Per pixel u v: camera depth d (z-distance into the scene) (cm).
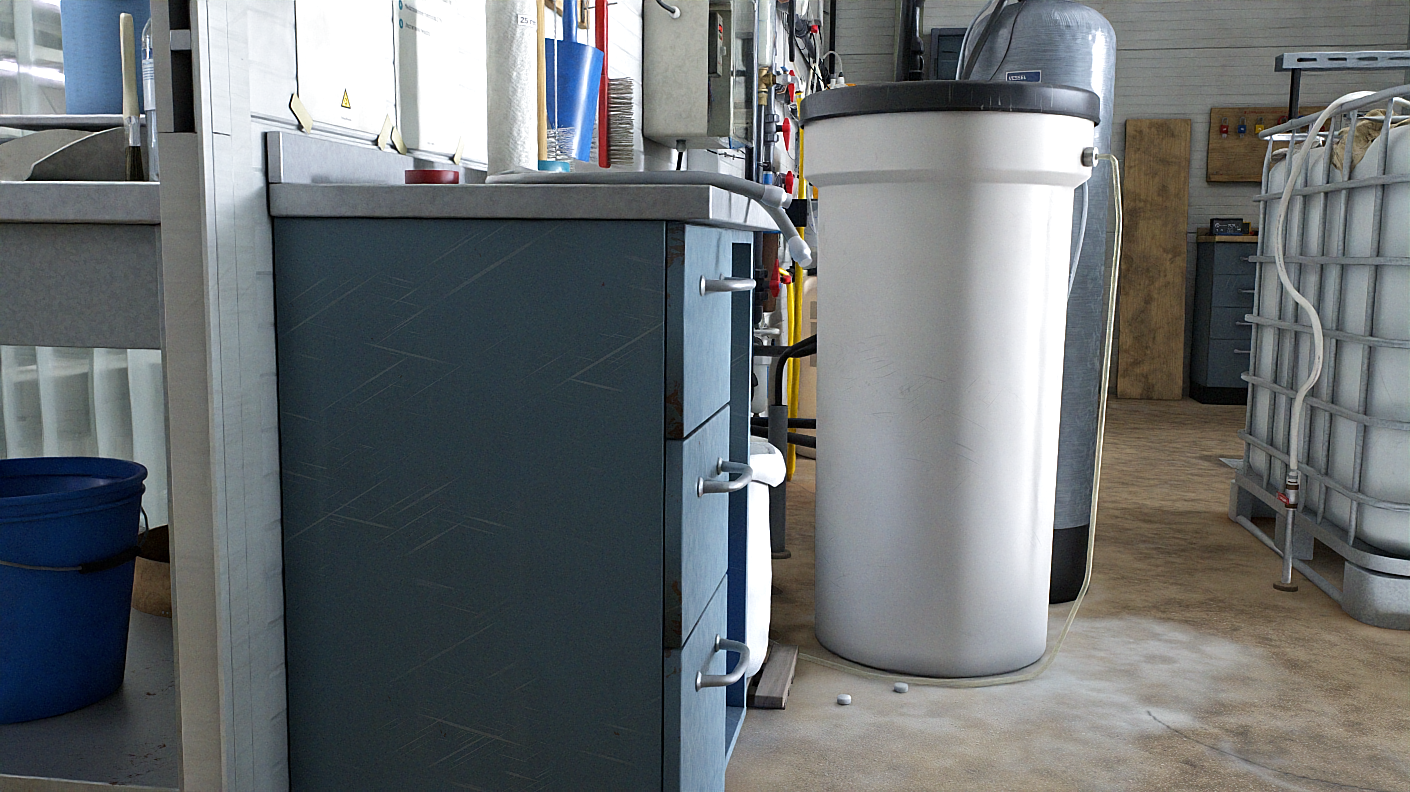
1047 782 187.6
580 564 120.3
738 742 201.2
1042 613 241.4
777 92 440.2
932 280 222.6
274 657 124.9
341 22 134.7
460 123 171.2
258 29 118.3
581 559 120.2
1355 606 273.7
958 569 229.2
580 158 204.6
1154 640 257.0
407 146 153.0
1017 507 230.8
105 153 143.7
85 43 174.5
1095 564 319.2
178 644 127.8
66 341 130.3
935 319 223.4
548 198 115.7
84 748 140.1
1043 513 236.6
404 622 124.1
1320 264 307.4
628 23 266.7
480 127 178.8
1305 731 209.1
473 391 120.0
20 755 138.1
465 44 171.8
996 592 231.3
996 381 225.3
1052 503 240.9
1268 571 314.3
